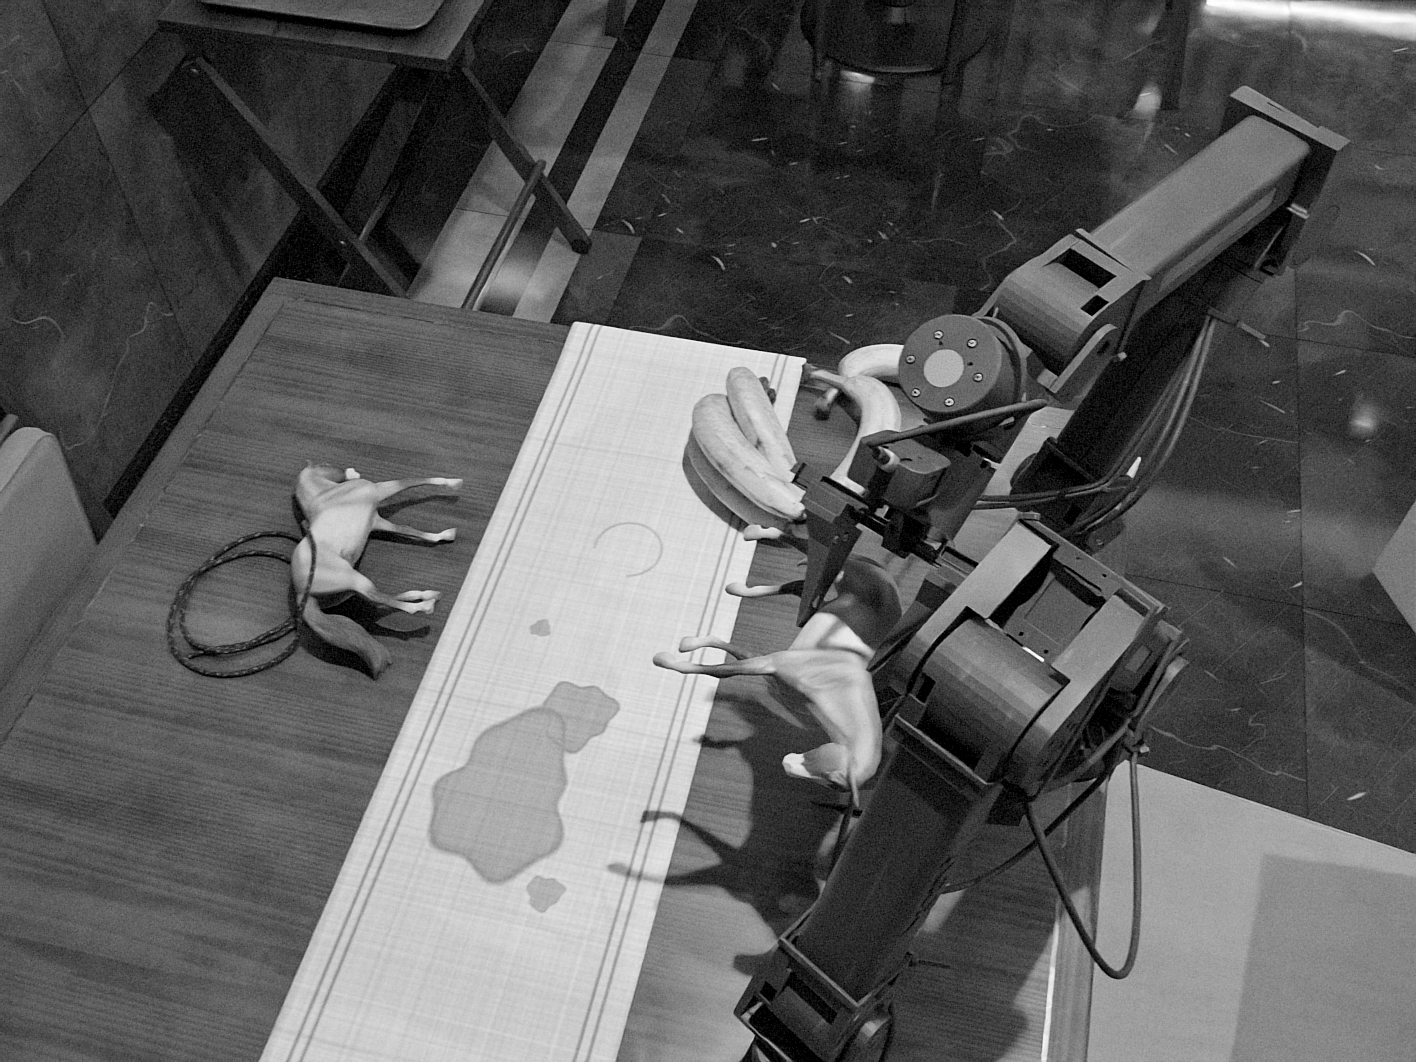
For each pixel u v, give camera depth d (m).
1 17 1.716
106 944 1.019
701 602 1.205
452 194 2.738
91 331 2.014
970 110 2.895
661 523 1.261
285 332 1.423
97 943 1.019
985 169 2.771
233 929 1.025
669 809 1.081
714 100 2.925
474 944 1.016
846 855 0.782
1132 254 0.877
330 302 1.450
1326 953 1.280
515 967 1.005
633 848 1.061
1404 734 1.963
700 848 1.062
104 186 1.980
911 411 1.346
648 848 1.061
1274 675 2.026
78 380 2.006
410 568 1.232
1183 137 2.831
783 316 2.511
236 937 1.021
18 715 1.141
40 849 1.066
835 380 1.330
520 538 1.250
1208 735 1.965
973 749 0.699
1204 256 0.919
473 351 1.403
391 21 1.808
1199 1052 1.225
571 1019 0.980
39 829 1.077
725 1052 0.966
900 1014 0.982
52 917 1.032
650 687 1.152
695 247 2.632
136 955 1.013
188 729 1.132
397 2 1.837
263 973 1.004
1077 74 2.972
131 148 2.025
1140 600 0.695
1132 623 0.689
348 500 1.221
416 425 1.340
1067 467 1.090
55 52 1.825
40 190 1.847
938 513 0.866
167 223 2.151
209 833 1.074
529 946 1.014
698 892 1.040
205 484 1.296
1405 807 1.892
